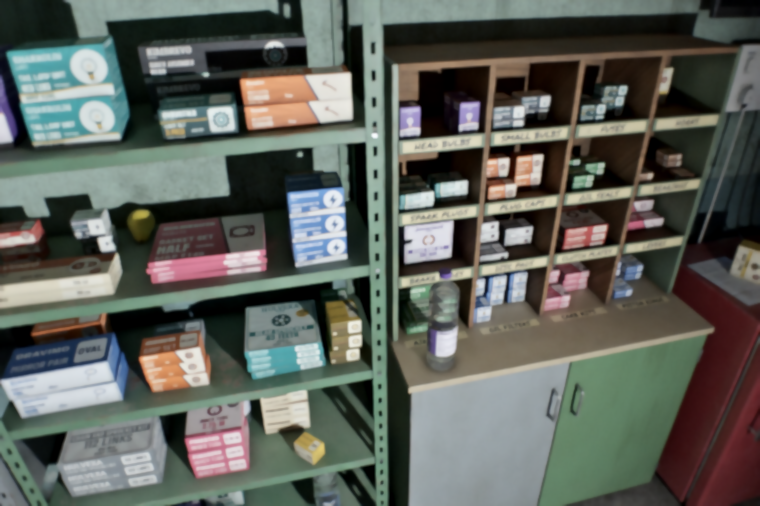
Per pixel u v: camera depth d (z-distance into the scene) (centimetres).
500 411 150.6
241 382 136.0
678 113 145.0
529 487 173.5
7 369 122.6
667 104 152.9
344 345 138.4
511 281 163.2
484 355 146.4
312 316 144.9
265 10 124.3
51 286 110.4
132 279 119.2
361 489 187.8
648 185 145.7
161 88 111.4
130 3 117.0
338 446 160.0
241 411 150.3
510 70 144.5
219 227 129.0
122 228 140.7
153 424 150.2
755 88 161.5
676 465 186.8
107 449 142.6
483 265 145.8
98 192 135.7
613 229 156.4
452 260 151.2
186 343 130.9
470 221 143.7
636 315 160.3
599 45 132.2
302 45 113.7
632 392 161.4
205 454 146.1
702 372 169.7
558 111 135.6
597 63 149.4
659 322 157.2
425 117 143.6
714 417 166.7
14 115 102.1
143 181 137.1
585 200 143.0
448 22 135.5
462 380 139.6
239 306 162.4
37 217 135.0
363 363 141.5
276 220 143.1
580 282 171.4
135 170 135.3
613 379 155.9
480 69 124.4
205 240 123.5
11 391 121.4
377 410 146.4
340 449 159.0
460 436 151.9
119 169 134.2
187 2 119.6
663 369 159.5
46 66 92.8
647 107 135.6
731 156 179.2
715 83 140.2
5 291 108.8
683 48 129.0
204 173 139.9
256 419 169.5
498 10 136.9
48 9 113.6
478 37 139.2
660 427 174.9
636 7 145.1
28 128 97.2
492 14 137.1
